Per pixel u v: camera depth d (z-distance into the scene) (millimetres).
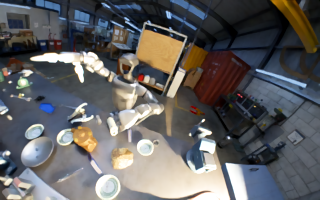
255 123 1859
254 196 287
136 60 499
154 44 2176
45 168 162
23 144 154
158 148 480
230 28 3900
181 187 323
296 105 953
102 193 205
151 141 505
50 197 100
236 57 2589
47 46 2710
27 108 257
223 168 490
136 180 300
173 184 329
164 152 470
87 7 5247
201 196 297
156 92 3031
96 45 5082
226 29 3997
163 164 406
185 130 1950
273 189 319
